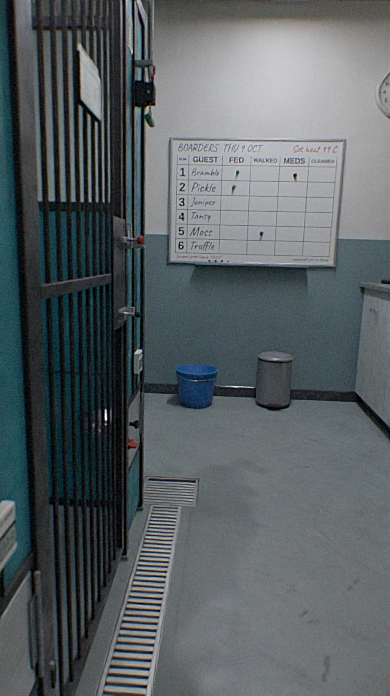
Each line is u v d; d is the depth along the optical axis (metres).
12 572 0.739
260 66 3.184
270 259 3.415
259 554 1.726
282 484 2.261
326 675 1.233
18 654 0.766
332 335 3.506
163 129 3.300
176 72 3.224
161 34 3.184
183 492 2.172
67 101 0.922
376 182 3.280
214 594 1.516
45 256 0.853
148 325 3.579
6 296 0.682
